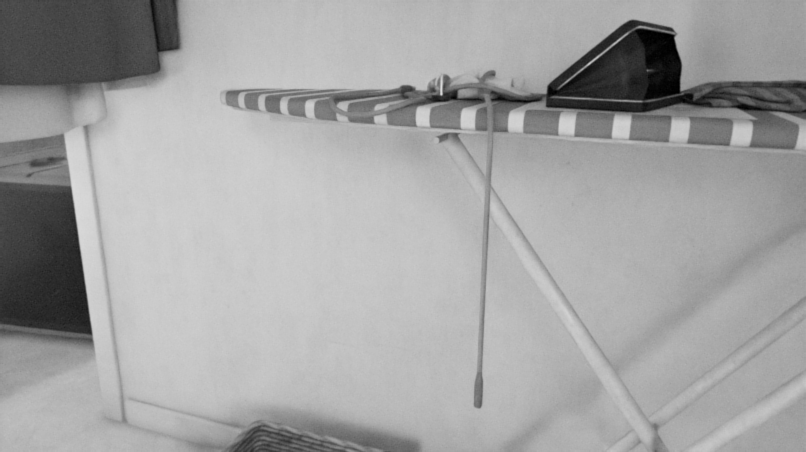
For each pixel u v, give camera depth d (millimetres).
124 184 1366
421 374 1212
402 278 1171
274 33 1135
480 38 1002
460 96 727
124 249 1418
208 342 1398
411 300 1176
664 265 989
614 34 585
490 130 597
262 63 1161
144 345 1477
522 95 726
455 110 622
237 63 1180
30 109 1036
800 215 901
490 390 1165
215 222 1301
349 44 1087
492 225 1078
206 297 1365
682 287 988
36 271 1906
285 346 1319
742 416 688
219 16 1168
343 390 1293
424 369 1206
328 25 1092
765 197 912
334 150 1153
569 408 1115
